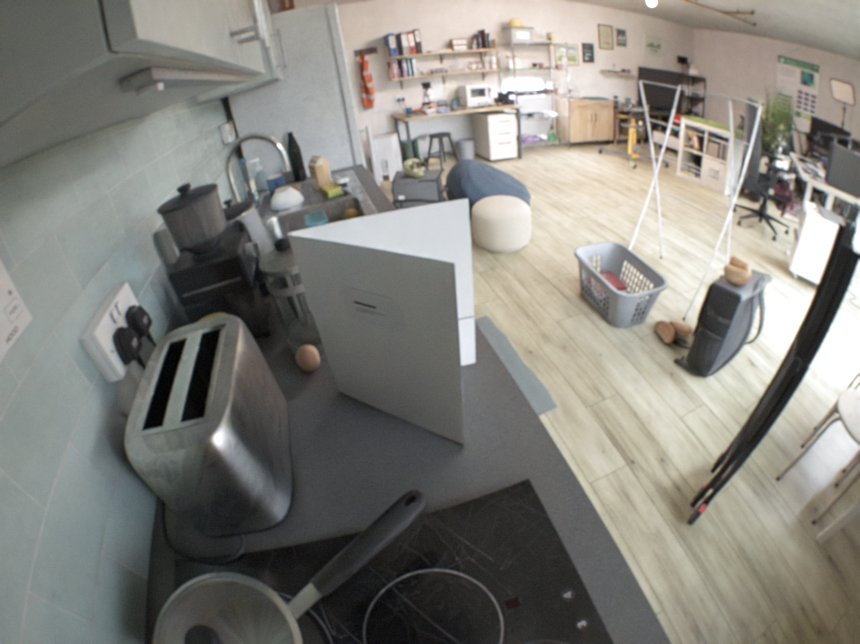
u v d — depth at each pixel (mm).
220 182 1339
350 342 532
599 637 272
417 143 4883
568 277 2417
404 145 4859
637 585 310
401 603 349
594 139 5131
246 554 409
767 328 1682
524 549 380
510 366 1858
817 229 1646
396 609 343
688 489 1137
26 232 318
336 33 1494
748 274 1221
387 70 4358
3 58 98
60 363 357
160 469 338
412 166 2922
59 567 234
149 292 657
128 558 356
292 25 1420
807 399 1219
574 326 2027
